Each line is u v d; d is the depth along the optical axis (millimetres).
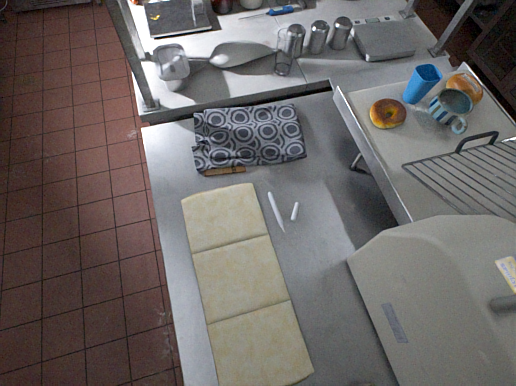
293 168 949
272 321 747
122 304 1600
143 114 1021
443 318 489
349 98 903
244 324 742
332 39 1162
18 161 1950
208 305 758
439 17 2740
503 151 839
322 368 715
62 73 2289
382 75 995
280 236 851
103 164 1961
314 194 912
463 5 1037
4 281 1630
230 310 755
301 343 728
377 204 905
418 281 529
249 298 769
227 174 931
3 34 2450
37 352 1492
